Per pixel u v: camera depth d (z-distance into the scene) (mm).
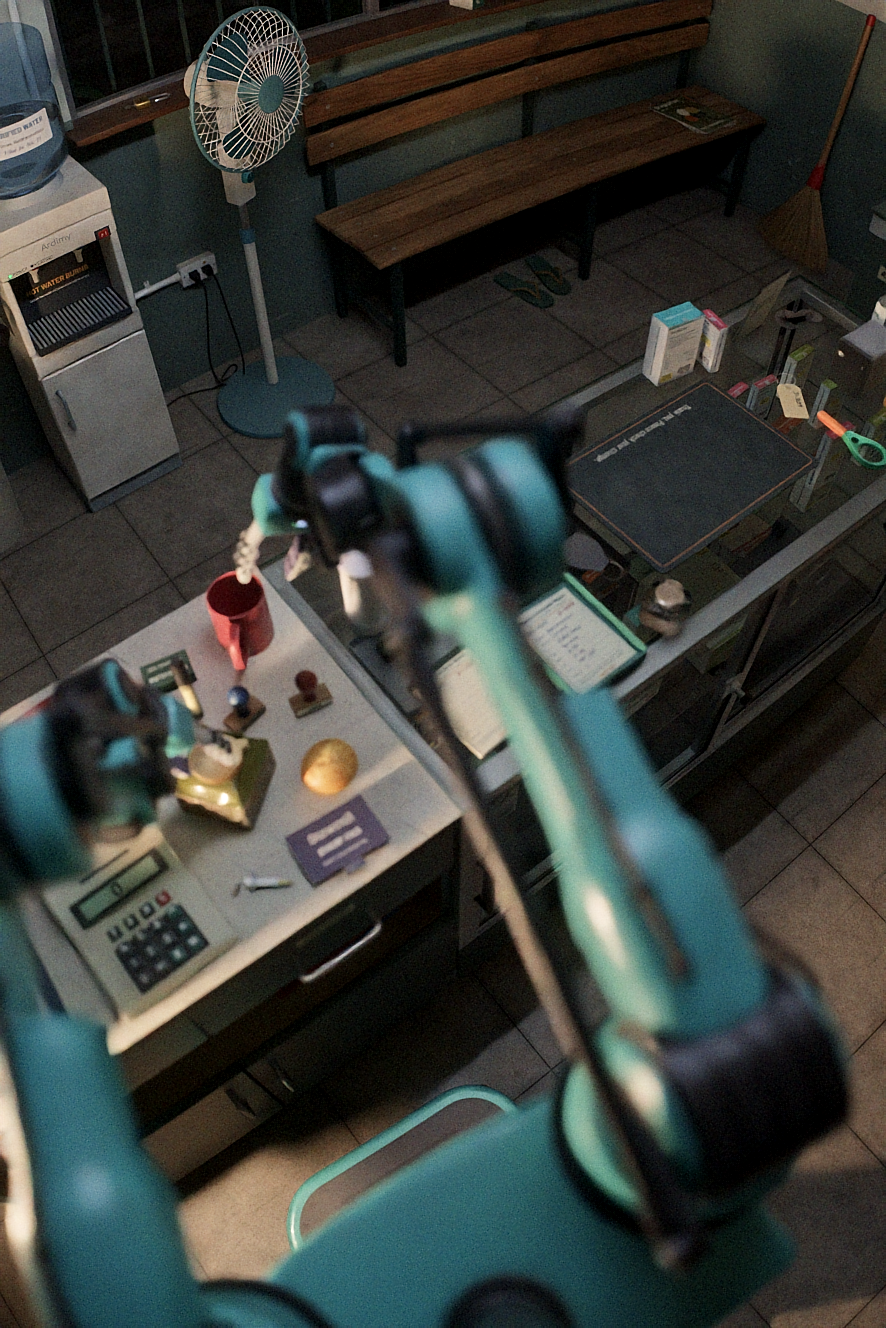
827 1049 457
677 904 485
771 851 2148
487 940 1828
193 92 1941
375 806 1229
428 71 2674
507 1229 600
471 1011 1968
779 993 478
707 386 1658
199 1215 1740
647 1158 446
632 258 3427
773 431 1594
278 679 1336
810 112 3136
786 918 2059
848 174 3170
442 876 1439
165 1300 402
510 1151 629
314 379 3009
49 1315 388
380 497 854
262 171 2676
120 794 732
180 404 3010
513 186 2926
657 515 1489
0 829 487
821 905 2072
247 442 2902
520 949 2039
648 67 3285
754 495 1511
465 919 1612
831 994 1959
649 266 3399
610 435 1588
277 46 2009
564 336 3163
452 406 2972
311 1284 581
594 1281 578
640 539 1462
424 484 557
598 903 499
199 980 1106
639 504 1502
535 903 486
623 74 3241
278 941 1133
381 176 2958
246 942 1132
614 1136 451
